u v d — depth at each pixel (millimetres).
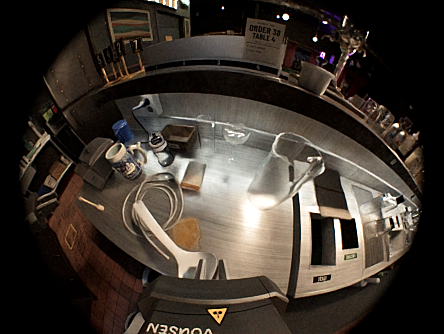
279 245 265
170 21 885
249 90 206
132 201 313
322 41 1986
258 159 439
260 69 179
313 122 306
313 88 170
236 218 309
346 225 323
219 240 273
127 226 261
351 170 365
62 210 761
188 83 218
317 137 344
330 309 391
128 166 296
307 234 278
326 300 479
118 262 676
